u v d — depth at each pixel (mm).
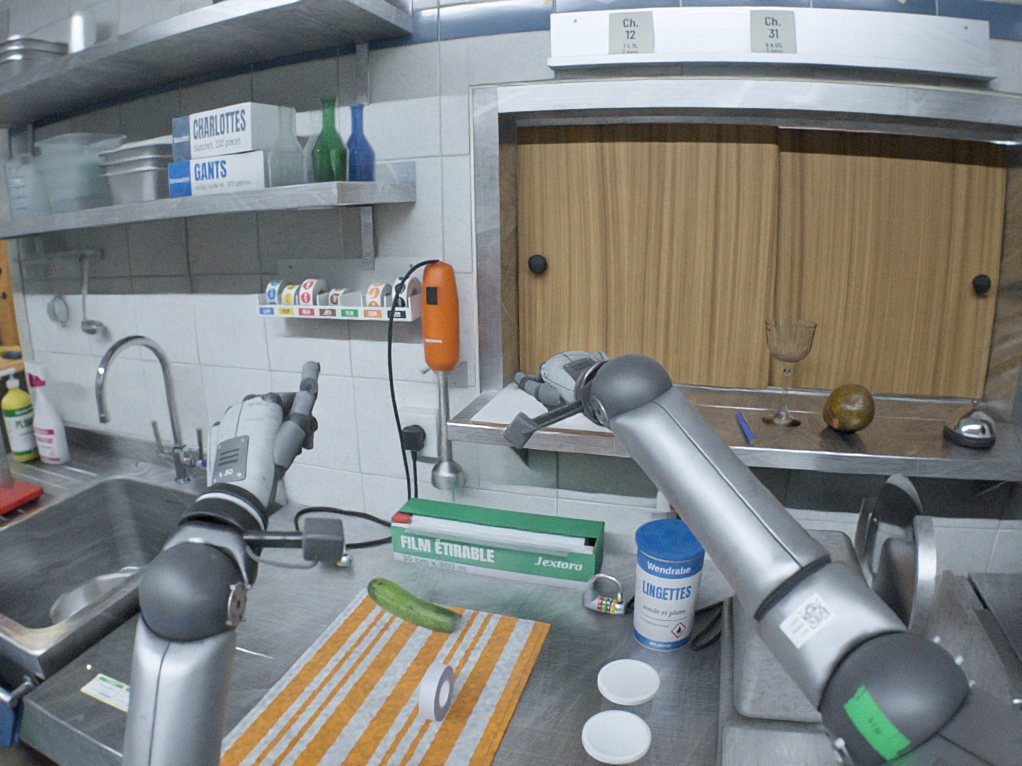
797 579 384
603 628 901
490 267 1086
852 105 846
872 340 1032
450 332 1049
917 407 977
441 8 991
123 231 1323
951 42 764
